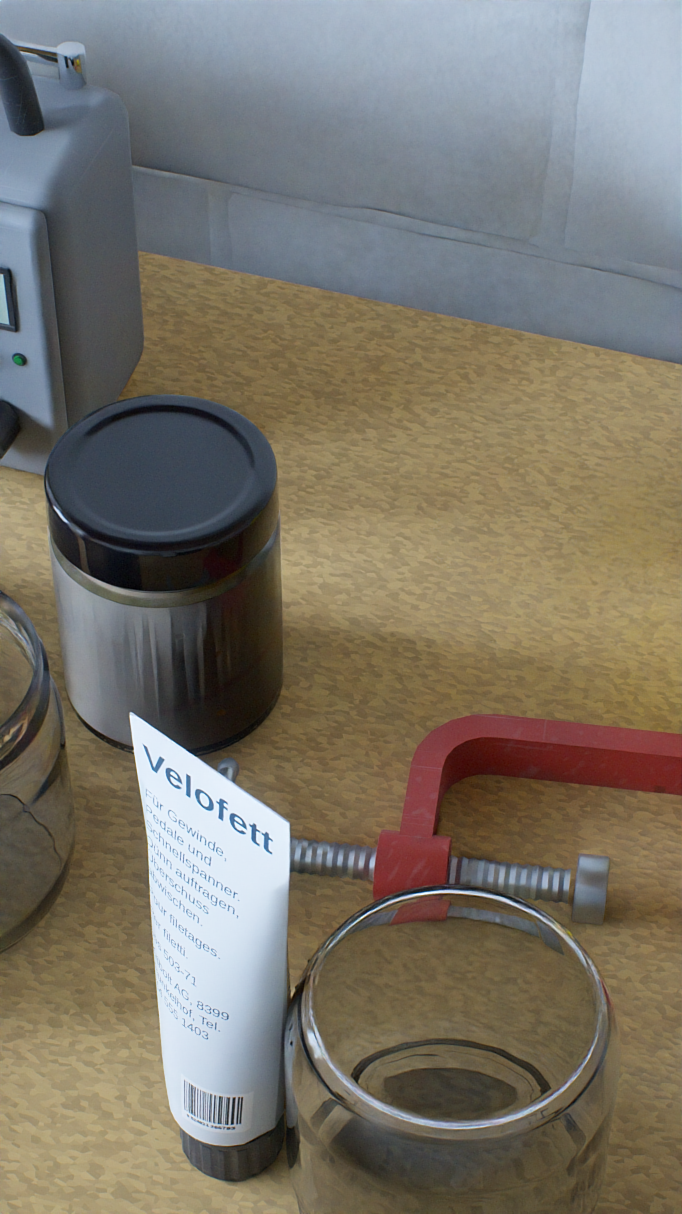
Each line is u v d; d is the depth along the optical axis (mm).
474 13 926
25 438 891
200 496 768
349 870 775
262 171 1012
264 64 974
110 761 821
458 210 994
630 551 887
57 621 864
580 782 814
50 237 836
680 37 907
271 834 601
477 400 942
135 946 771
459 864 772
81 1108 731
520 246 996
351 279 1036
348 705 838
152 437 786
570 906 781
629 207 966
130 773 818
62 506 764
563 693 842
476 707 837
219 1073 670
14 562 884
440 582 877
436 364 956
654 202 961
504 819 805
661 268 982
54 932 774
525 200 980
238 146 1007
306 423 933
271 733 830
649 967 765
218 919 632
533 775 815
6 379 873
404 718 834
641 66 921
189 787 616
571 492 908
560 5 913
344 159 994
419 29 939
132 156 1029
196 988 653
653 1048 746
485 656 853
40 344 856
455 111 961
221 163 1016
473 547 889
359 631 861
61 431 886
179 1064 678
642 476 913
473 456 921
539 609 868
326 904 782
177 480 772
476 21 929
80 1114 730
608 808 808
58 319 861
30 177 830
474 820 805
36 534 893
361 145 986
